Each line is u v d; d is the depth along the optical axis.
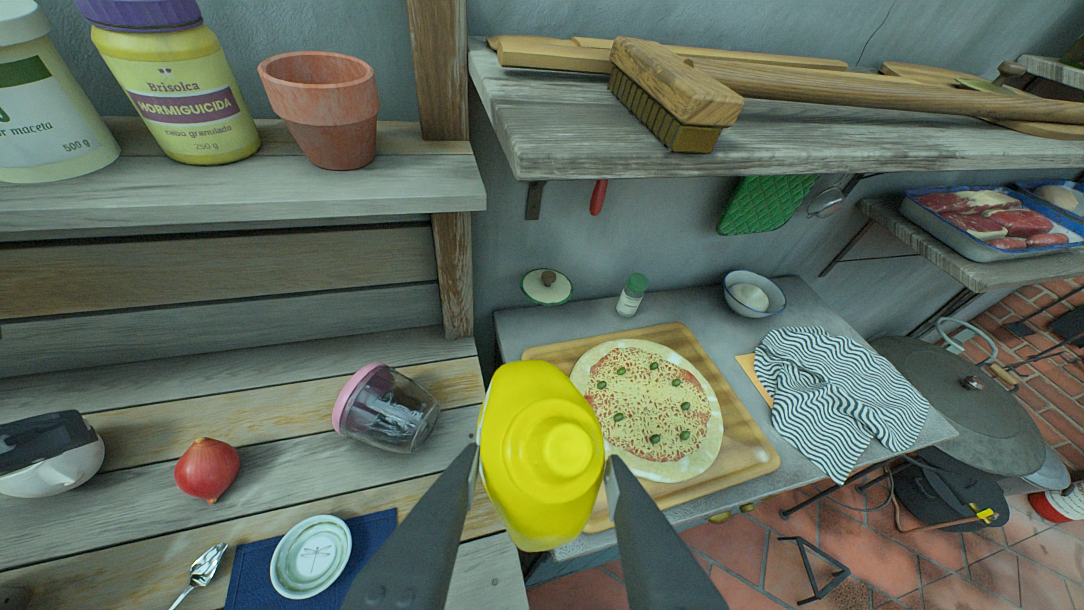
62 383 0.623
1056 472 1.444
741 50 0.559
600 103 0.355
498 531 0.566
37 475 0.467
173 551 0.497
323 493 0.565
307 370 0.694
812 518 1.482
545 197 0.662
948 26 0.620
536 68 0.367
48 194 0.320
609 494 0.159
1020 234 0.852
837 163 0.357
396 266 0.652
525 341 0.791
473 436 0.652
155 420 0.603
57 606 0.450
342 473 0.586
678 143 0.291
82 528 0.501
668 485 0.606
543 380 0.179
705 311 0.923
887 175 0.866
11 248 0.474
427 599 0.103
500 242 0.711
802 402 0.739
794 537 1.343
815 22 0.557
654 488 0.600
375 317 0.731
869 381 0.827
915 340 1.239
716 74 0.318
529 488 0.139
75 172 0.338
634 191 0.705
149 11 0.291
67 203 0.316
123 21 0.289
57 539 0.491
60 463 0.481
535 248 0.746
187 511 0.528
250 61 0.421
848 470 0.687
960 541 1.499
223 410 0.627
